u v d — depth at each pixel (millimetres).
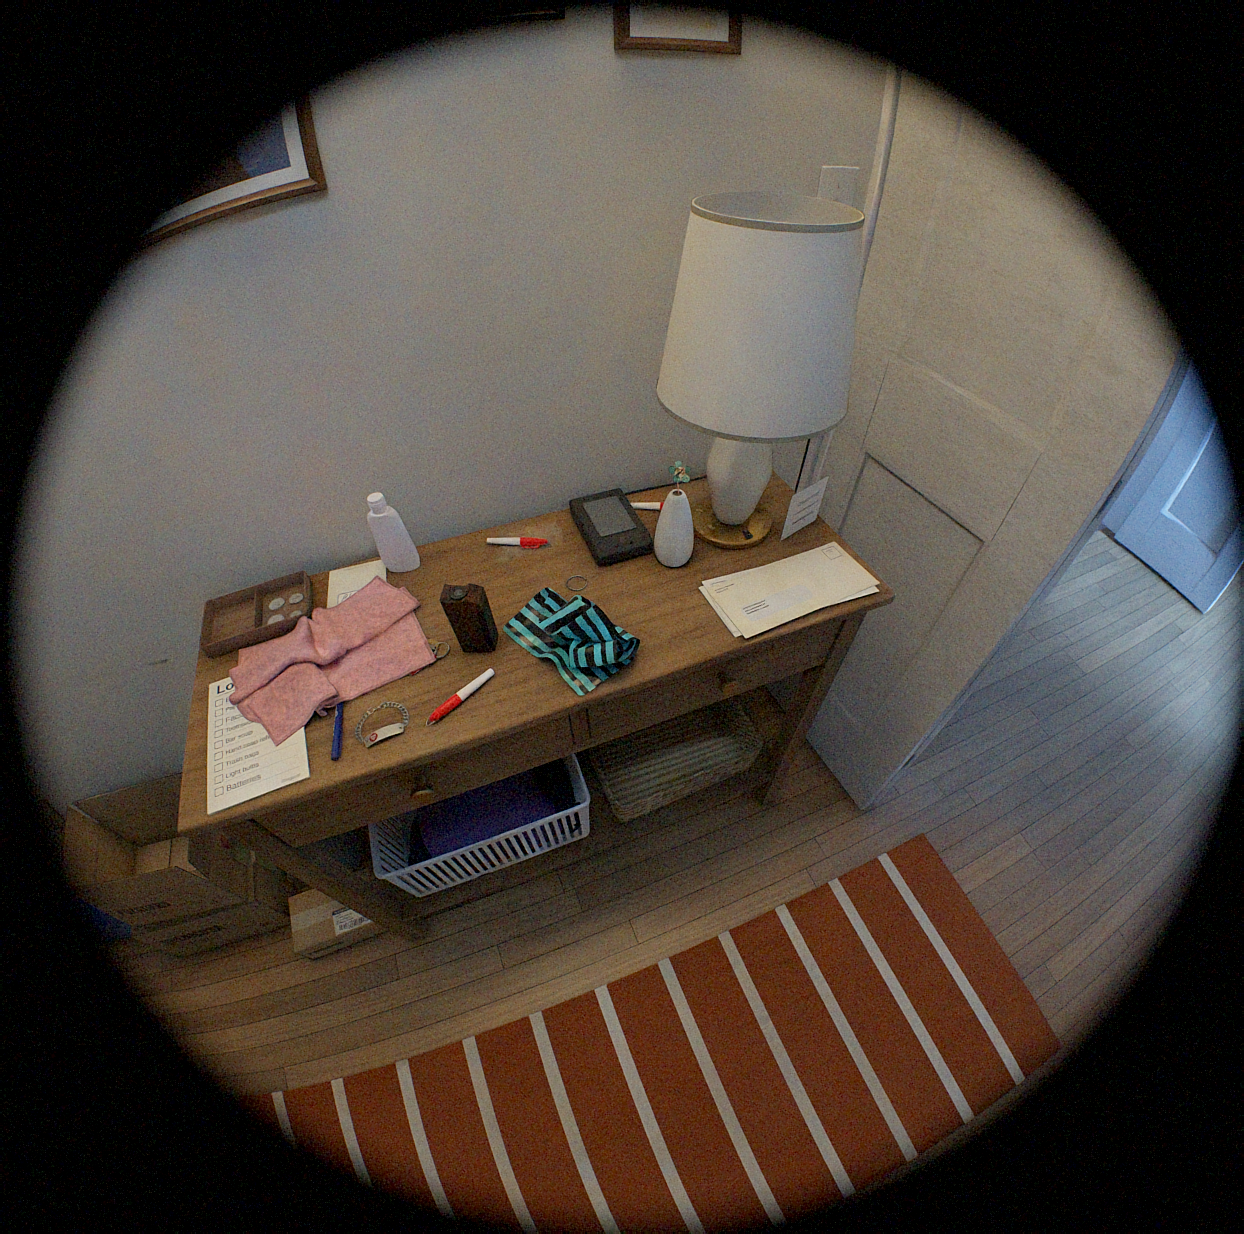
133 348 537
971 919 1185
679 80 555
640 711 798
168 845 1106
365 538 855
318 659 680
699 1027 1069
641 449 935
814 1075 999
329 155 492
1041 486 678
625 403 860
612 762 1293
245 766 611
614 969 1151
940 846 1309
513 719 658
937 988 1093
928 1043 1021
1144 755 1441
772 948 1169
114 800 964
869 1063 1006
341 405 696
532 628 738
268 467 713
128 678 848
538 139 559
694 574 821
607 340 773
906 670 1054
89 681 815
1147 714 1533
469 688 675
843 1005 1085
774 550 854
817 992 1105
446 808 1163
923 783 1424
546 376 779
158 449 631
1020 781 1414
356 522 829
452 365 717
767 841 1335
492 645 720
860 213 544
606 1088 996
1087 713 1547
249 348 600
